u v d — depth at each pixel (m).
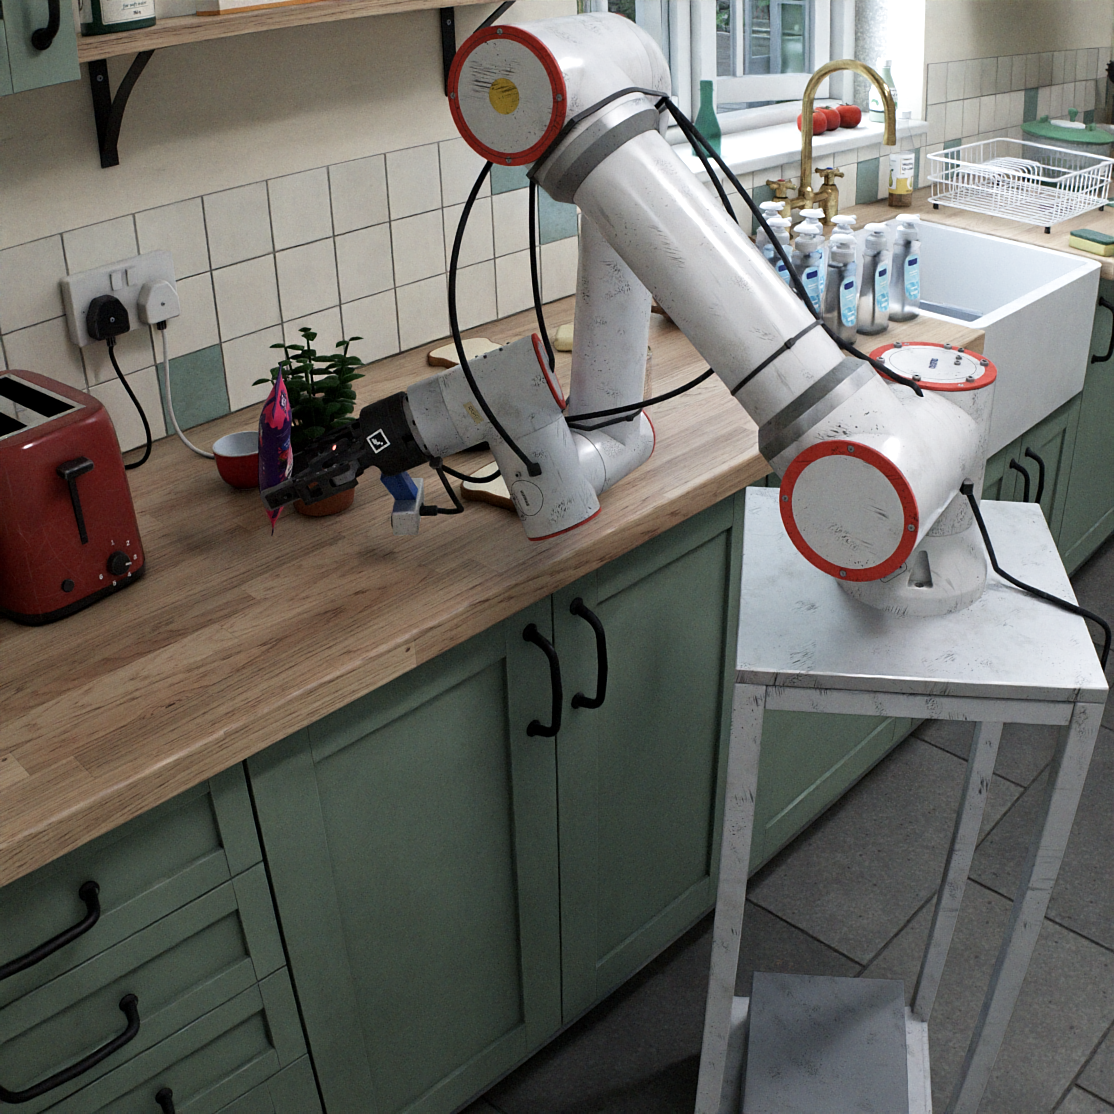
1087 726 0.965
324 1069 1.325
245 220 1.565
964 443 0.967
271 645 1.134
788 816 1.960
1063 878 2.000
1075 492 2.531
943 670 0.985
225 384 1.634
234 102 1.497
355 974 1.319
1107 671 2.542
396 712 1.217
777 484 1.588
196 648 1.135
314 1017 1.282
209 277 1.556
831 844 2.142
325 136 1.613
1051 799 1.008
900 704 0.994
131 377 1.524
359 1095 1.389
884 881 2.046
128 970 1.073
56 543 1.154
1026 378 2.069
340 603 1.196
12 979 0.980
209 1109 1.211
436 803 1.320
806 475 0.923
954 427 0.960
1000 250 2.358
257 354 1.650
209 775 1.022
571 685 1.408
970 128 2.874
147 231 1.470
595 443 1.223
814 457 0.912
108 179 1.414
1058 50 3.151
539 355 1.152
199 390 1.604
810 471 0.919
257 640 1.143
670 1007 1.838
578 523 1.189
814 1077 1.411
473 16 1.713
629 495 1.372
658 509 1.352
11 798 0.943
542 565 1.245
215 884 1.117
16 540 1.132
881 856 2.102
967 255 2.421
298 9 1.292
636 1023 1.814
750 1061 1.444
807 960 1.901
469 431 1.179
